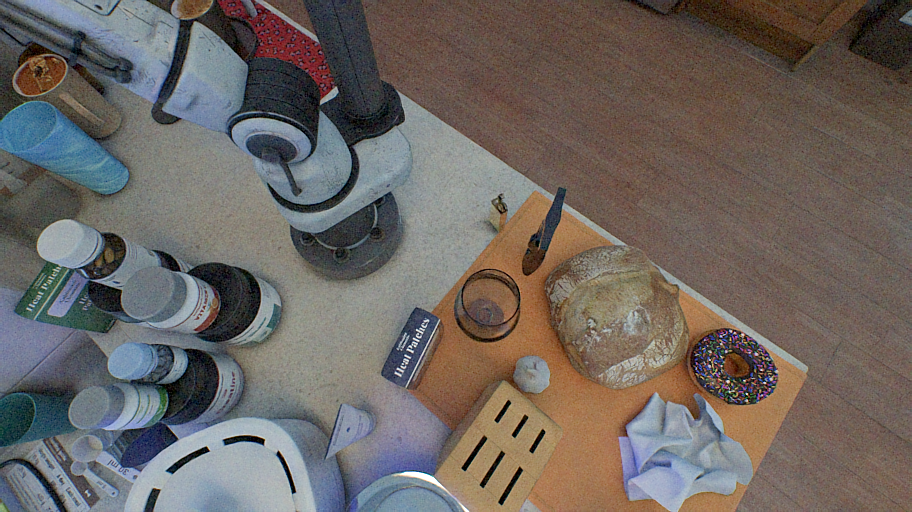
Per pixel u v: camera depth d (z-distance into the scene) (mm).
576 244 641
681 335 515
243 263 652
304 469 419
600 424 553
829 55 1864
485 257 639
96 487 639
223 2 849
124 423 423
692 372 546
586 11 2009
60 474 647
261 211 682
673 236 1599
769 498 1293
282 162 388
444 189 683
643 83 1850
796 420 1364
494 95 1859
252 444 438
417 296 623
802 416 1368
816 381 1402
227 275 525
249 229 672
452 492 341
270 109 346
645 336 499
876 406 1370
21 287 532
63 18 272
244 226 674
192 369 491
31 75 649
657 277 539
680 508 517
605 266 536
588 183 1691
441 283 628
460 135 718
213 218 681
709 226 1607
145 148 734
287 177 403
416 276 634
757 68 1855
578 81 1868
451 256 643
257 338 582
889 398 1376
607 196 1668
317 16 364
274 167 419
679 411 529
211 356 537
